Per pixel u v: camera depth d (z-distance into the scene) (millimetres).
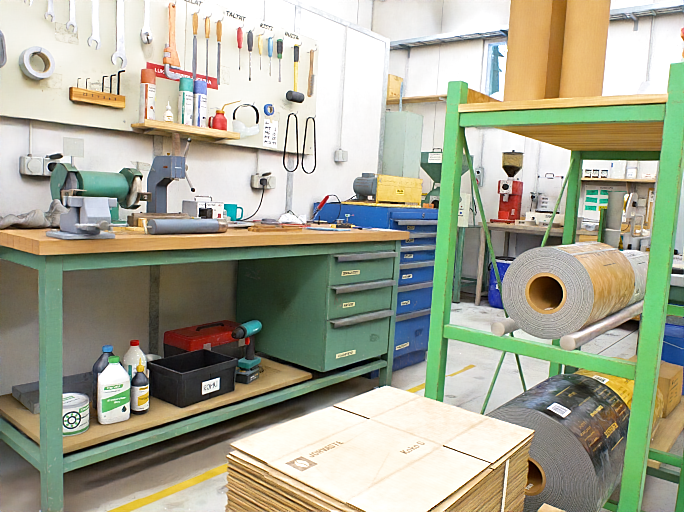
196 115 2675
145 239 1844
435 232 3569
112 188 2234
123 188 2269
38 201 2291
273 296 2872
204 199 2917
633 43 5433
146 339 2749
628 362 1073
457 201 1298
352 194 3836
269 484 839
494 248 6459
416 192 3668
